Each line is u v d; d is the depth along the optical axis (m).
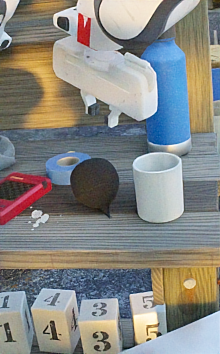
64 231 1.082
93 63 0.953
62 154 1.311
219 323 0.992
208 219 1.067
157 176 1.033
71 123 1.528
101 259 1.023
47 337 1.555
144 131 3.715
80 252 1.023
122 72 0.928
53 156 1.385
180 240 1.016
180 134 1.290
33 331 1.663
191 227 1.049
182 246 0.999
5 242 1.068
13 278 2.451
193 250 0.992
